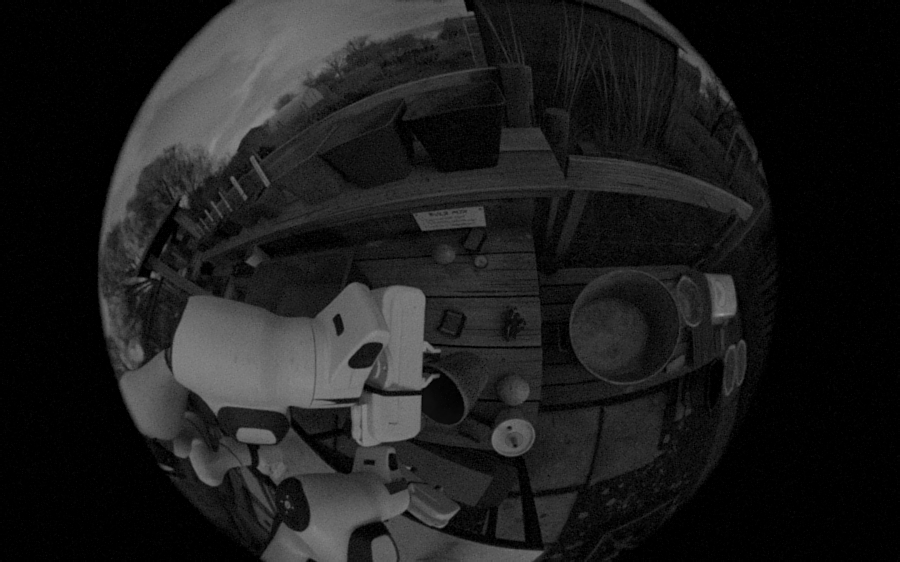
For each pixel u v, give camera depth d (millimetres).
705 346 358
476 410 423
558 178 250
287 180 305
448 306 563
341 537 62
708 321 392
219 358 76
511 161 287
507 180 270
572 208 487
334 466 387
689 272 542
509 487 683
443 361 278
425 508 173
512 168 279
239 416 86
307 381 125
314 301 702
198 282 1068
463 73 277
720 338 454
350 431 1051
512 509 661
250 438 97
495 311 521
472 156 270
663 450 421
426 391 311
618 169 314
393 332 231
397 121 251
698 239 911
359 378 153
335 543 51
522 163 280
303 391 122
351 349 140
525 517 308
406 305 251
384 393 189
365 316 150
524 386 395
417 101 263
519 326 478
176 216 566
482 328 511
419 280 623
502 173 276
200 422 201
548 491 670
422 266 642
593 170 342
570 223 542
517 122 324
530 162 277
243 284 972
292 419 505
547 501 623
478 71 269
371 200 331
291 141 414
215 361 73
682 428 413
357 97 5507
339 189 365
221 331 85
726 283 397
